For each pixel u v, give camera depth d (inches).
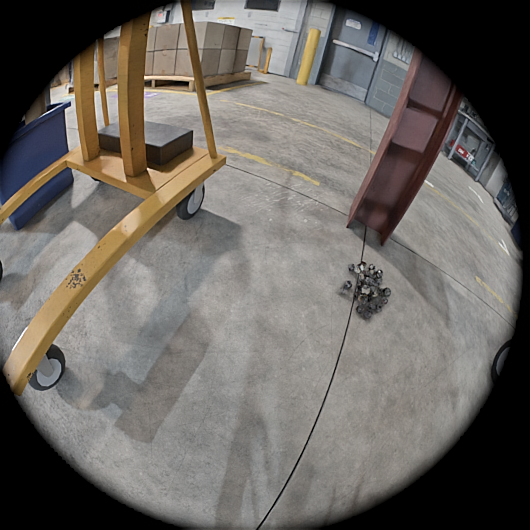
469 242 40.64
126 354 17.75
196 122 48.38
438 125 18.57
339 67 116.70
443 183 61.09
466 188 72.11
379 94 113.03
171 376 17.52
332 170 42.74
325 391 18.54
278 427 16.19
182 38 56.53
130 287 21.70
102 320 19.03
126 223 17.21
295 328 22.03
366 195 30.54
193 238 26.71
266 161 40.08
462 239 40.25
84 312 19.00
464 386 18.89
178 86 72.62
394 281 27.79
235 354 19.69
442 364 20.94
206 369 18.46
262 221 30.14
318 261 27.59
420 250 33.15
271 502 11.66
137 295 21.35
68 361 15.73
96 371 16.08
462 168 103.33
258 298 23.42
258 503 11.53
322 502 11.62
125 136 17.56
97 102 61.18
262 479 13.10
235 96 68.85
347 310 24.08
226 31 60.52
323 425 16.54
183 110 53.74
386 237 30.32
